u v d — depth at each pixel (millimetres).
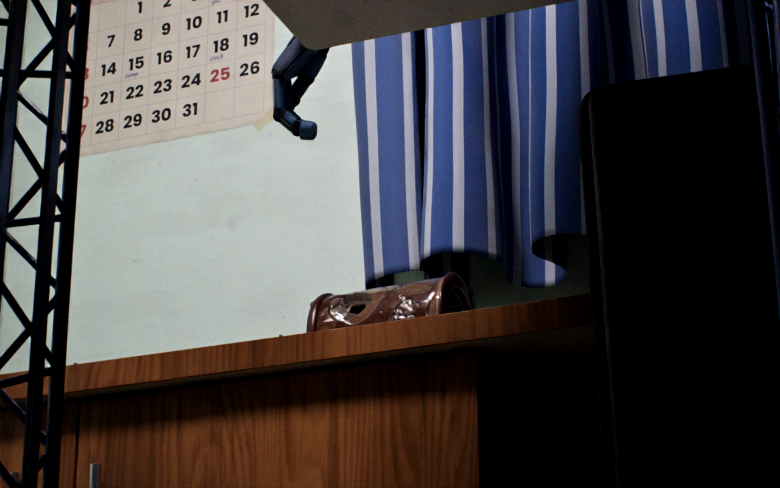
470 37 2166
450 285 1792
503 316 1564
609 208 1392
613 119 1411
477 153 2107
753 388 1316
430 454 1570
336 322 1806
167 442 1679
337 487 1594
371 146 2182
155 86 2540
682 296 1353
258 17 2512
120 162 2516
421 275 2264
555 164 2034
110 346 2410
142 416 1700
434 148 2107
